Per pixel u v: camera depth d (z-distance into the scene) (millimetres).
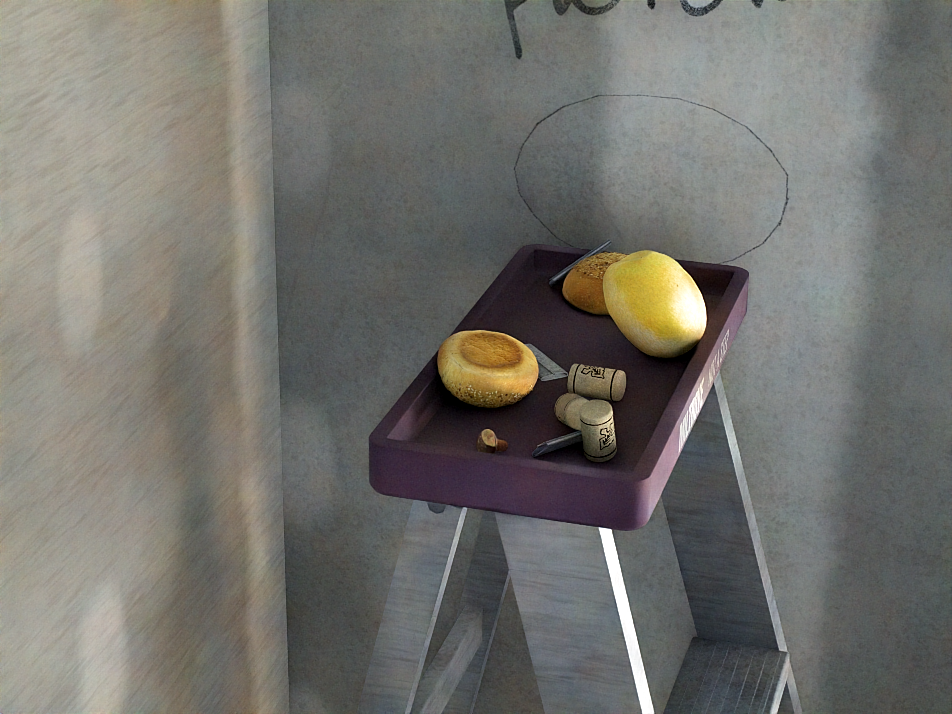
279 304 1904
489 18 1735
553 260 1665
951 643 1835
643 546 1889
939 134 1661
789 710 1756
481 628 1780
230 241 1776
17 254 1408
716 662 1711
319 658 2048
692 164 1732
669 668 1932
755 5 1664
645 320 1469
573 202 1778
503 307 1589
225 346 1795
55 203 1452
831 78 1669
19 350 1428
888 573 1826
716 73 1696
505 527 1335
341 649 2036
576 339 1544
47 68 1416
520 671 1983
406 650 1422
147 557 1688
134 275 1595
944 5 1620
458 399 1442
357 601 2008
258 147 1811
